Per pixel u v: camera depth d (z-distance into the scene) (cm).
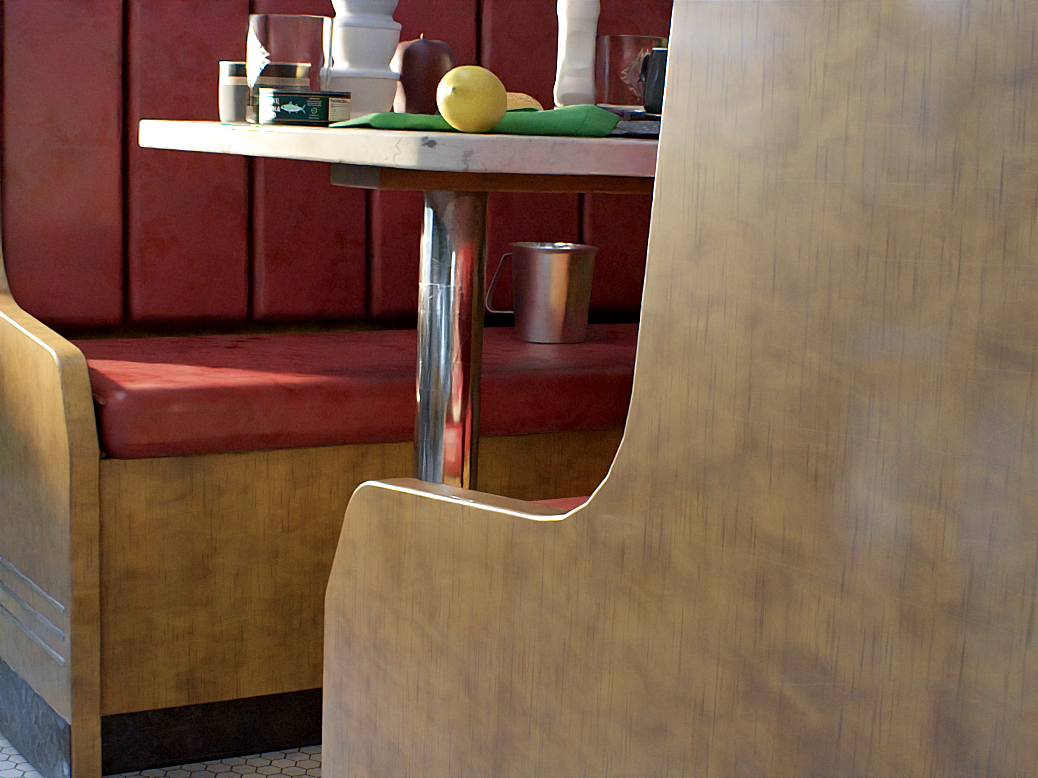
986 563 79.8
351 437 206.7
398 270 254.6
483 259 173.8
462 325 173.0
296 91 163.7
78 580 191.7
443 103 144.0
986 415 79.5
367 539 131.2
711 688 97.3
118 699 200.8
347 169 169.0
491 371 217.7
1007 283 78.1
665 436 100.0
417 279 256.3
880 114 84.4
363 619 132.3
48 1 225.3
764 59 91.4
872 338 85.6
